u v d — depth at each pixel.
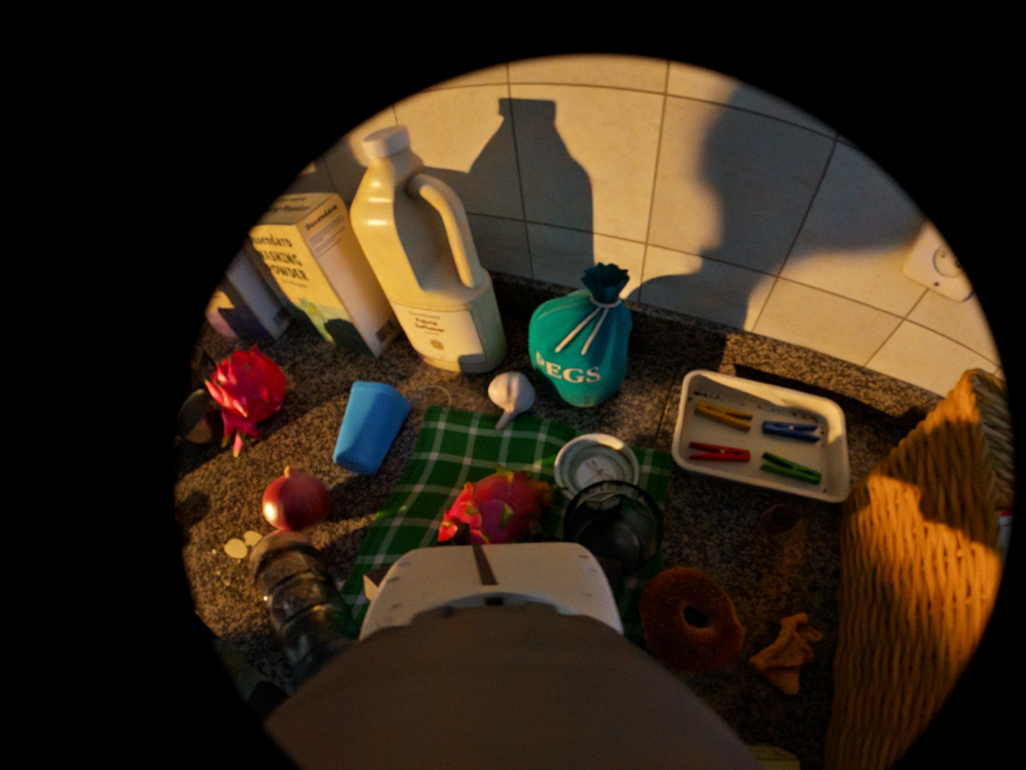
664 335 0.479
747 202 0.321
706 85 0.242
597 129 0.304
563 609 0.105
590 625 0.076
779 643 0.333
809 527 0.407
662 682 0.055
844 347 0.417
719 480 0.421
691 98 0.257
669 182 0.329
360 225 0.319
